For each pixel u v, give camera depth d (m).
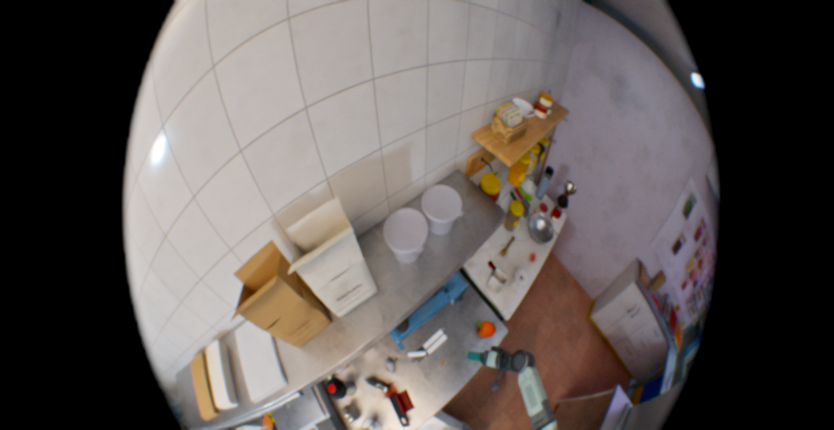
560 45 0.819
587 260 1.673
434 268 0.515
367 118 0.394
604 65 0.835
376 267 0.514
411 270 0.511
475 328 0.897
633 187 0.958
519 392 1.272
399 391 0.719
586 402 0.707
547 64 0.824
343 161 0.410
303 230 0.319
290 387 0.299
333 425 0.518
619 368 1.019
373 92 0.369
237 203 0.260
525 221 1.296
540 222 1.251
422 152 0.572
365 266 0.378
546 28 0.626
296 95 0.264
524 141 0.669
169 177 0.098
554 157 1.707
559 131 1.541
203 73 0.103
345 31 0.257
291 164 0.323
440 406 0.676
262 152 0.265
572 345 1.430
